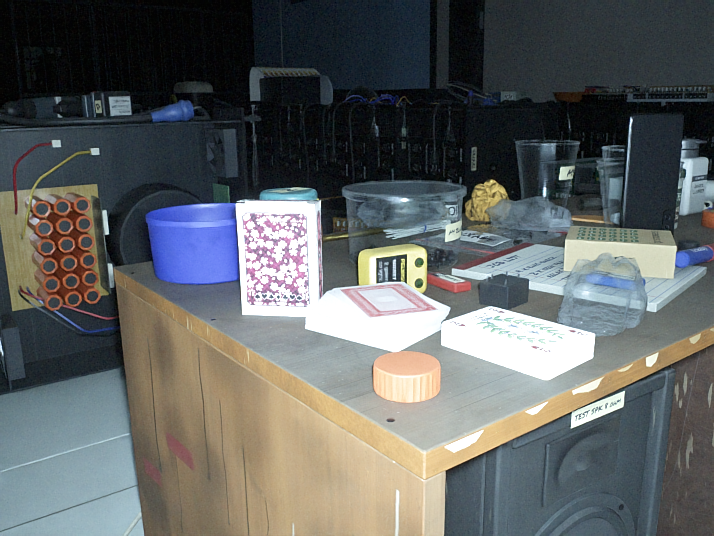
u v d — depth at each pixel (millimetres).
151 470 725
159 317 621
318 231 529
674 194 718
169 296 603
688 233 851
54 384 1249
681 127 701
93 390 1221
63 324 1236
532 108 2823
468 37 5160
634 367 439
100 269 1308
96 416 1117
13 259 1225
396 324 465
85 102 1492
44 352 1298
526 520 500
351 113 2975
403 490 348
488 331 449
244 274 539
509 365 428
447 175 2633
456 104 2530
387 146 2947
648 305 538
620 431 548
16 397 1193
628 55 4205
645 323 509
